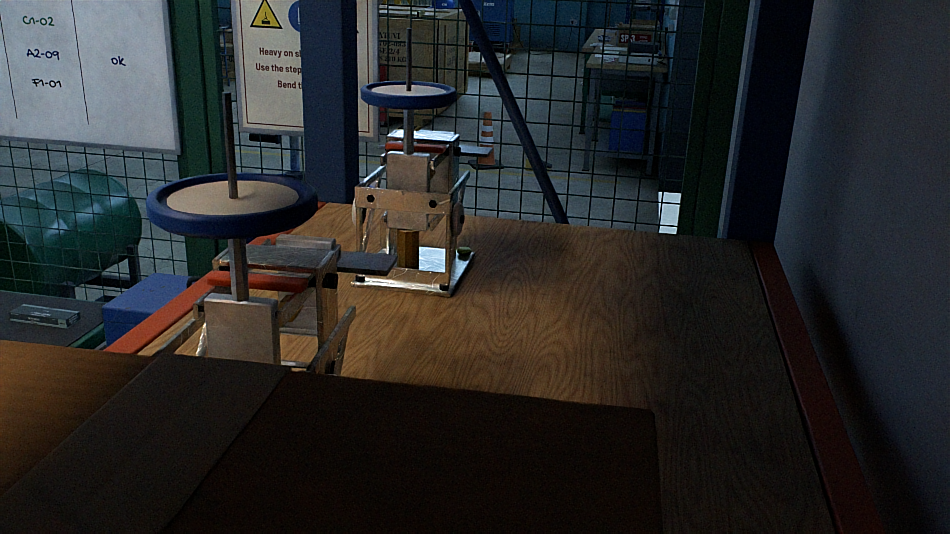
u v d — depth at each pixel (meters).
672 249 0.977
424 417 0.273
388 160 0.813
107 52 1.918
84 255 2.925
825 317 0.897
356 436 0.262
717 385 0.679
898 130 0.711
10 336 1.929
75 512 0.223
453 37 9.375
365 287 0.837
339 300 0.809
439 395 0.287
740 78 1.897
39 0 1.905
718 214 1.790
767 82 0.953
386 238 0.890
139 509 0.225
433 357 0.707
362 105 1.848
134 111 1.955
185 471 0.241
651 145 7.140
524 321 0.779
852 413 0.762
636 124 7.237
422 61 8.512
